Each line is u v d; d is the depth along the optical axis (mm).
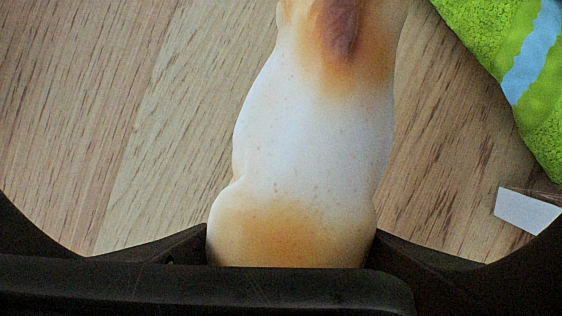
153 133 240
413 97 239
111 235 246
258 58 236
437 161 243
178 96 238
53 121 238
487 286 61
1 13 231
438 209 246
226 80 237
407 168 244
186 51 235
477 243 249
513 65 198
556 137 203
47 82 236
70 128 239
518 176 245
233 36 235
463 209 247
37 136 239
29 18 232
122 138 240
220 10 233
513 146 243
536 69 194
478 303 62
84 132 239
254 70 237
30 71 235
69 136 239
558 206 185
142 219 245
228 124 240
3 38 233
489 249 250
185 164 242
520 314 52
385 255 116
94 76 236
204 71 237
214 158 242
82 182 242
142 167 242
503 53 200
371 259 132
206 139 240
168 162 242
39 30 233
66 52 234
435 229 248
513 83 199
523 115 207
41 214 244
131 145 240
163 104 238
